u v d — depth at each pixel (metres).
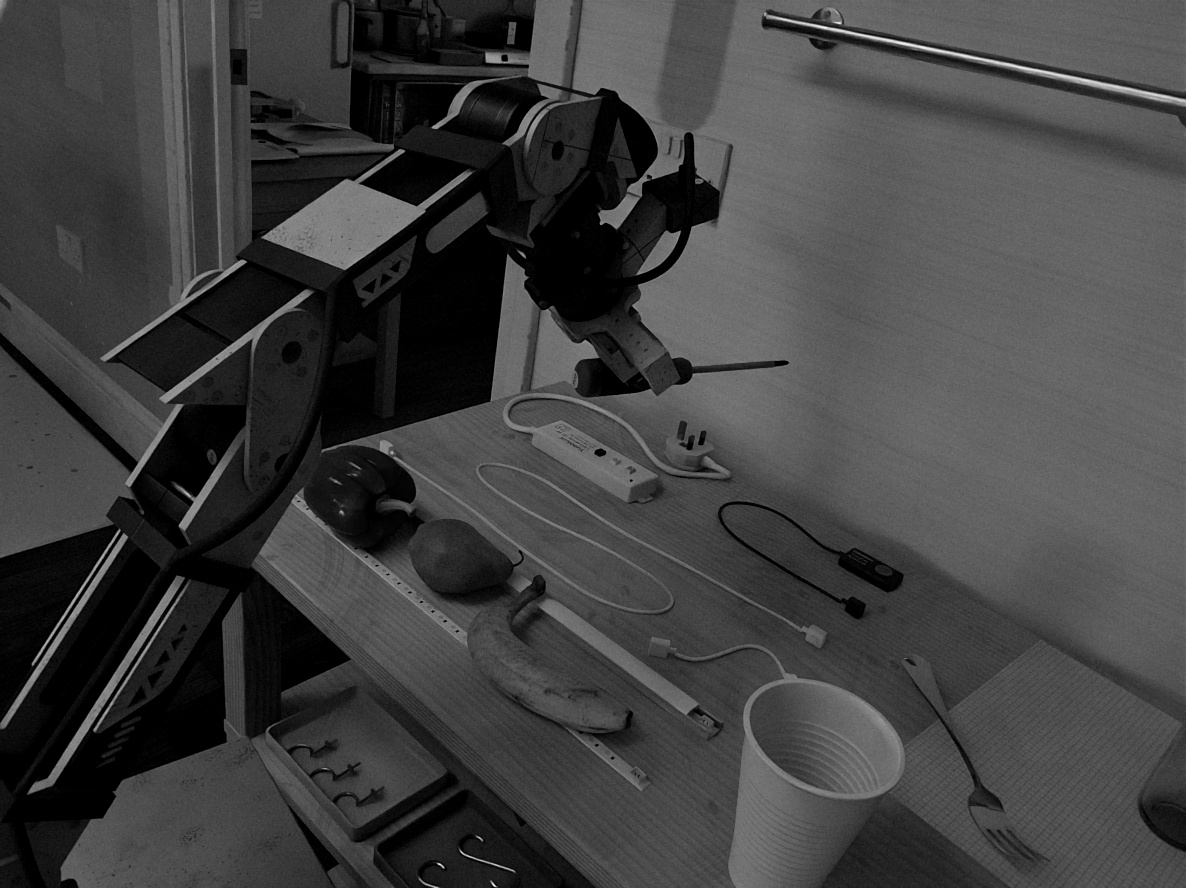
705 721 0.722
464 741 0.676
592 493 1.006
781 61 0.955
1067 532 0.879
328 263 0.493
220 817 0.701
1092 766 0.749
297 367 0.487
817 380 1.019
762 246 1.024
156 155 1.940
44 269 2.558
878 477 0.999
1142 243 0.778
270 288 0.492
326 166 2.280
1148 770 0.754
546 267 0.654
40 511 2.149
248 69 1.855
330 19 3.790
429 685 0.717
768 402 1.069
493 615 0.751
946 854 0.649
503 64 4.614
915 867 0.636
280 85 3.757
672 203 0.674
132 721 0.498
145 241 2.079
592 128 0.591
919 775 0.711
